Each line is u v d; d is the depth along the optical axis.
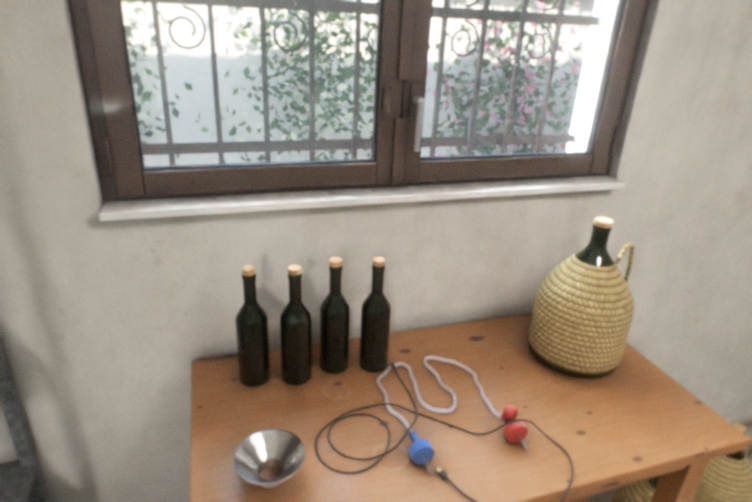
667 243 1.732
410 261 1.443
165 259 1.227
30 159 1.056
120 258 1.193
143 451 1.425
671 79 1.468
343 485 0.994
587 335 1.265
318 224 1.312
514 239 1.525
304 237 1.315
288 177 1.251
